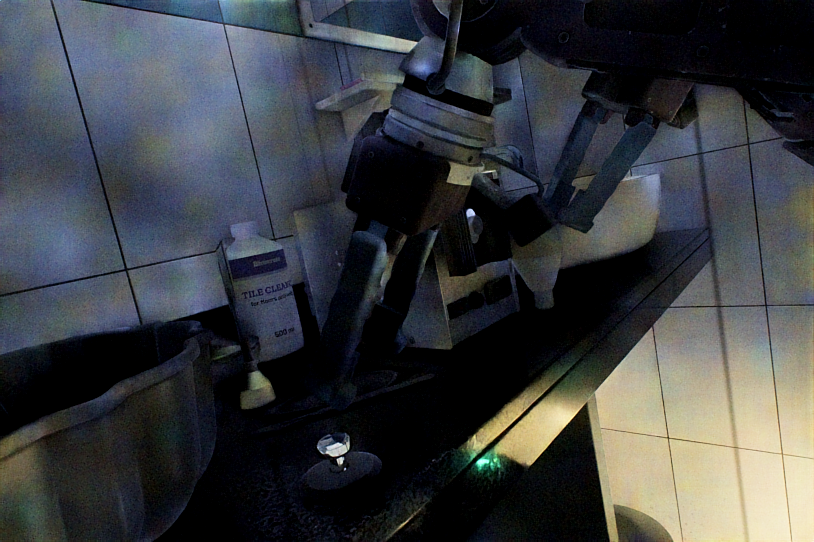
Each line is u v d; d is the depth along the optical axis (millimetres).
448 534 285
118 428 202
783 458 947
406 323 490
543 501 589
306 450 328
